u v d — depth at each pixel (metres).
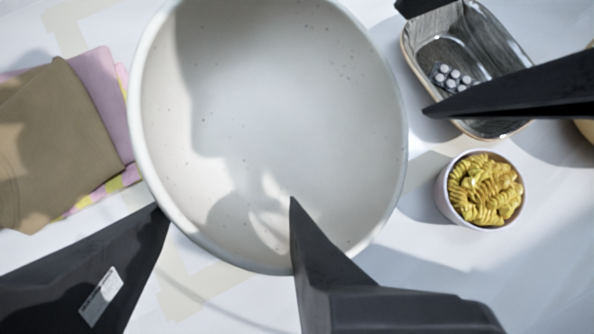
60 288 0.075
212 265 0.381
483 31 0.411
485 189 0.339
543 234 0.394
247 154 0.156
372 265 0.384
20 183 0.378
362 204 0.150
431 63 0.430
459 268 0.385
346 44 0.149
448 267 0.385
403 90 0.430
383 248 0.388
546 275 0.385
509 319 0.374
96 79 0.393
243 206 0.149
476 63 0.431
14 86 0.389
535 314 0.376
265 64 0.159
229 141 0.152
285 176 0.165
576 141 0.419
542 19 0.455
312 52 0.157
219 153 0.149
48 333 0.072
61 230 0.387
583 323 0.374
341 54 0.154
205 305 0.373
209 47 0.136
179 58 0.124
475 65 0.430
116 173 0.385
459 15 0.417
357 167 0.163
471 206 0.348
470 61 0.431
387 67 0.145
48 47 0.435
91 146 0.371
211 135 0.148
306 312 0.081
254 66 0.157
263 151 0.161
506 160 0.364
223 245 0.111
